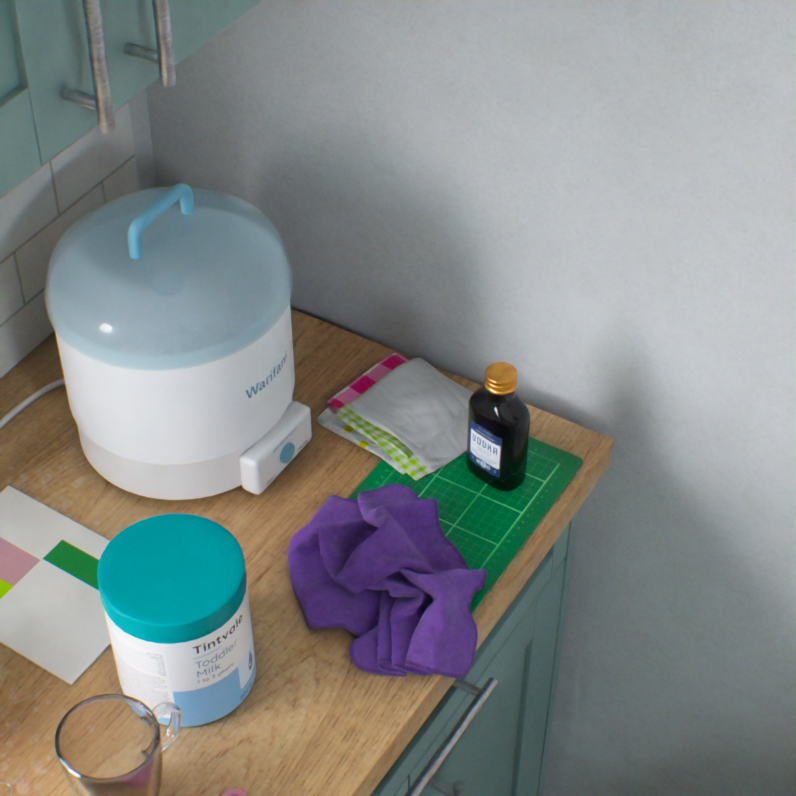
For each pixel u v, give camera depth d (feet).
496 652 5.531
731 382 5.186
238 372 4.926
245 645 4.536
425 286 5.707
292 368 5.281
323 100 5.418
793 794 6.329
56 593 4.955
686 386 5.308
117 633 4.383
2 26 3.489
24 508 5.222
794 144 4.496
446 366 5.905
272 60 5.432
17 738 4.558
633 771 6.841
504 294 5.515
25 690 4.687
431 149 5.288
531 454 5.397
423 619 4.755
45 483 5.319
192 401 4.913
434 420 5.452
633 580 6.063
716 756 6.453
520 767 6.507
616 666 6.449
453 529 5.151
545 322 5.489
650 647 6.254
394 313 5.884
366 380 5.639
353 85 5.300
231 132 5.766
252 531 5.160
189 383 4.860
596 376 5.512
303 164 5.665
